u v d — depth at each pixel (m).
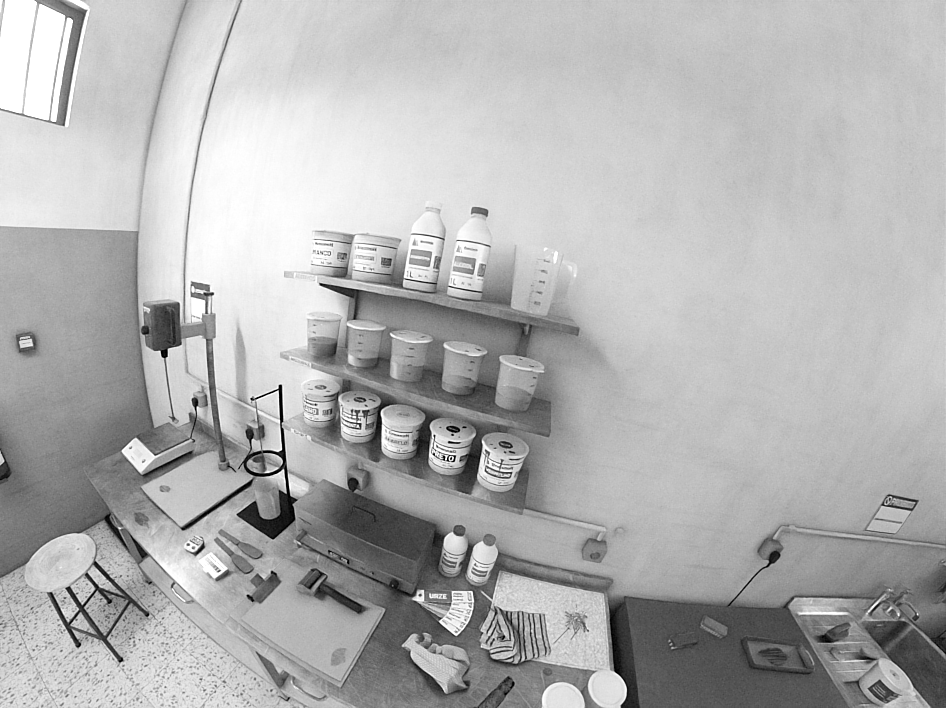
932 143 0.337
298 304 1.083
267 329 1.153
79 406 1.157
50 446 0.973
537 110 0.733
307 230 1.005
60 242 0.887
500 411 0.775
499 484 0.835
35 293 0.820
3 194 0.557
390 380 0.838
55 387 0.998
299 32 0.816
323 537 0.953
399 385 0.817
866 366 0.594
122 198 1.159
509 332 0.911
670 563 0.940
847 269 0.564
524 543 1.071
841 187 0.511
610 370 0.859
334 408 0.996
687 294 0.752
